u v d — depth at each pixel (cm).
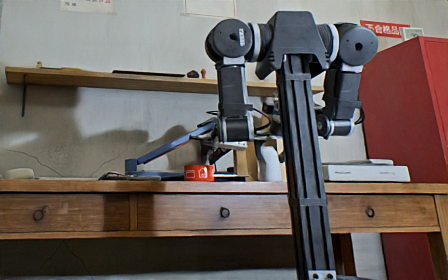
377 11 251.0
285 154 102.3
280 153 141.4
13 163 183.0
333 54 104.7
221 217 131.7
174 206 129.6
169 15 220.3
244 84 102.7
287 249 197.8
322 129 111.0
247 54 109.1
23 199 121.0
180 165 198.5
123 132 197.2
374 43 104.3
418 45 195.1
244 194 135.4
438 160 181.8
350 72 108.1
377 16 249.9
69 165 187.7
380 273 204.1
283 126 104.2
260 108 216.0
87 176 188.0
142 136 198.6
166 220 127.8
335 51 104.2
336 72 108.4
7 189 117.7
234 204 133.7
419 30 212.4
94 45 206.6
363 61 105.2
